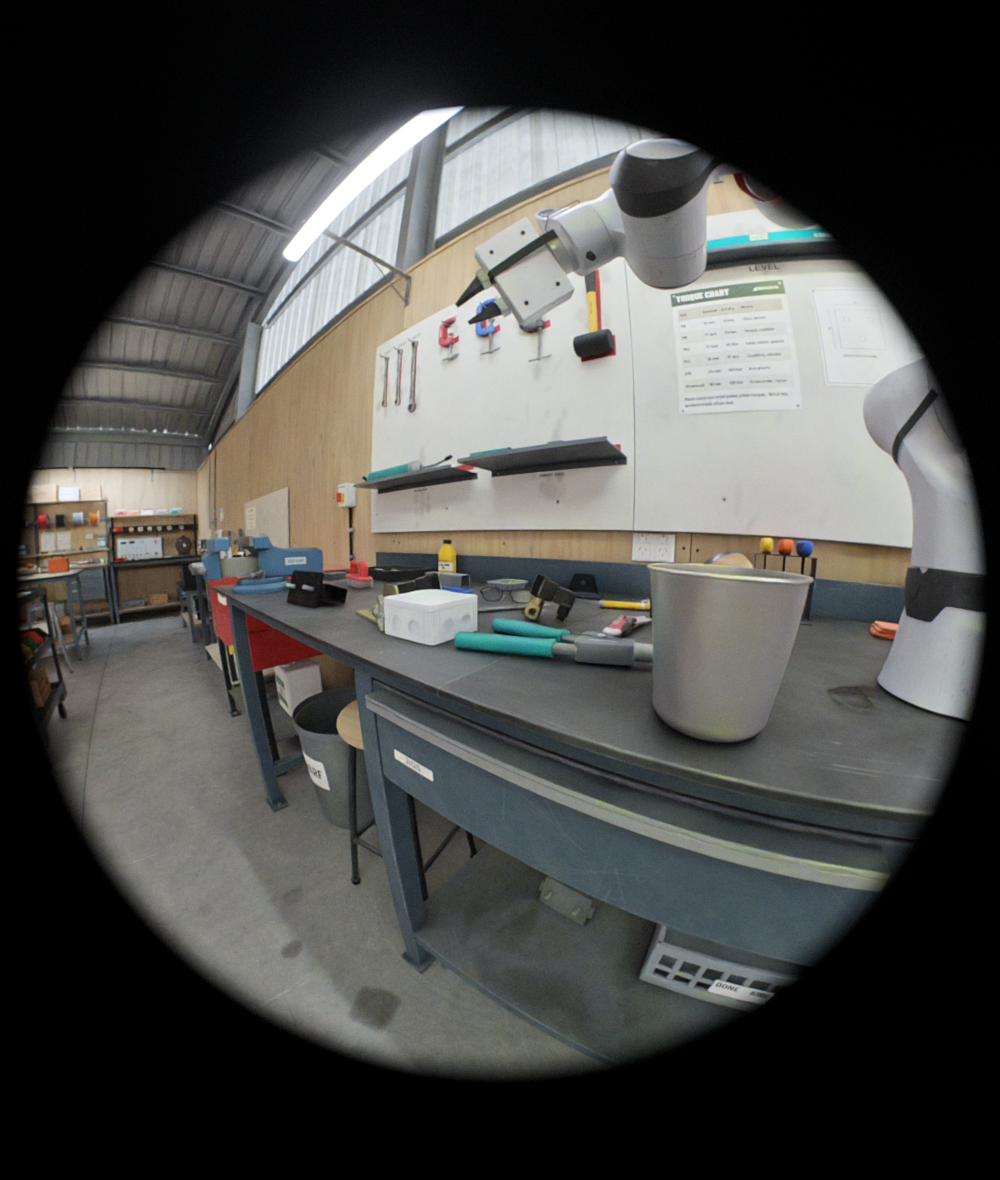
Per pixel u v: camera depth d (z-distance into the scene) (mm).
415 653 437
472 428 1153
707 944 524
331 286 2210
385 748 511
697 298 676
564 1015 425
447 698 329
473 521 1198
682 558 851
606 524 925
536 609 609
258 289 2715
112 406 3144
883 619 559
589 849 313
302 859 938
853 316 468
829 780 164
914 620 240
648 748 229
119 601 3959
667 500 821
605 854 302
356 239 1948
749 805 219
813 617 645
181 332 2730
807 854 171
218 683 2233
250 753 1483
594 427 905
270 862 895
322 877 883
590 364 880
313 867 915
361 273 1923
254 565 924
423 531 1408
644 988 461
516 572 1143
